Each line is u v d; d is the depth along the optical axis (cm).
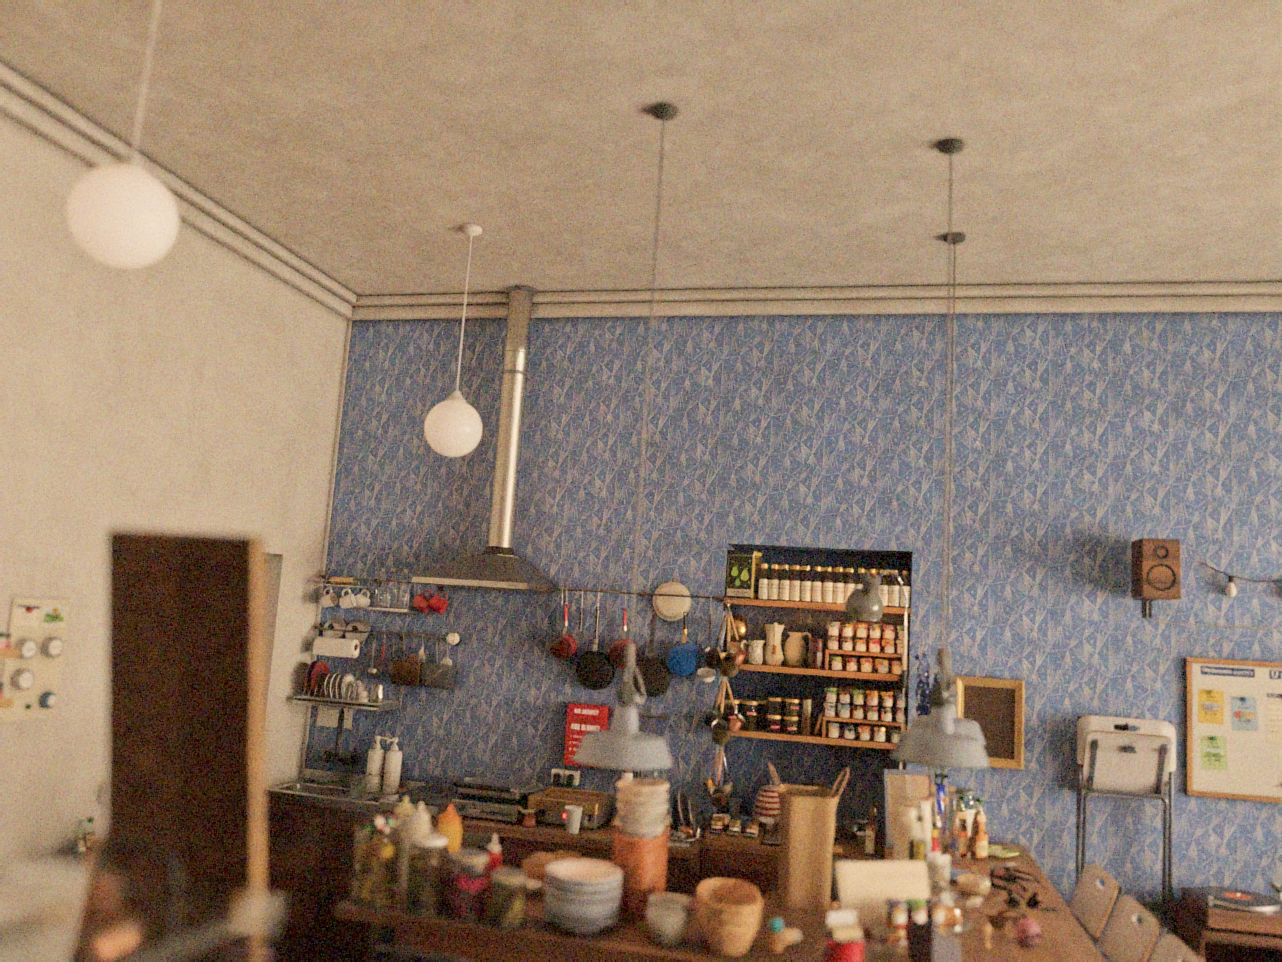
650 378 514.1
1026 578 456.5
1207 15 260.1
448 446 421.2
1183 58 280.2
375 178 397.6
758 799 477.8
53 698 358.3
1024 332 473.5
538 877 322.1
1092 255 428.3
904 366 484.5
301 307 515.2
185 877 168.1
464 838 444.0
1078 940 300.3
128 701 170.0
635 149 359.4
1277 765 419.7
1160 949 299.2
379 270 508.4
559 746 495.9
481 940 278.9
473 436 424.1
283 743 510.2
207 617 165.7
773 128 337.6
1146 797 422.3
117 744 170.8
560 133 350.8
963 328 480.6
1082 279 457.3
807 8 270.2
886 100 314.7
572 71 309.8
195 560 166.0
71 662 371.7
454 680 514.1
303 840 481.3
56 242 359.0
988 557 461.9
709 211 409.7
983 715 451.2
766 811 472.0
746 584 486.9
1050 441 463.2
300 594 522.2
